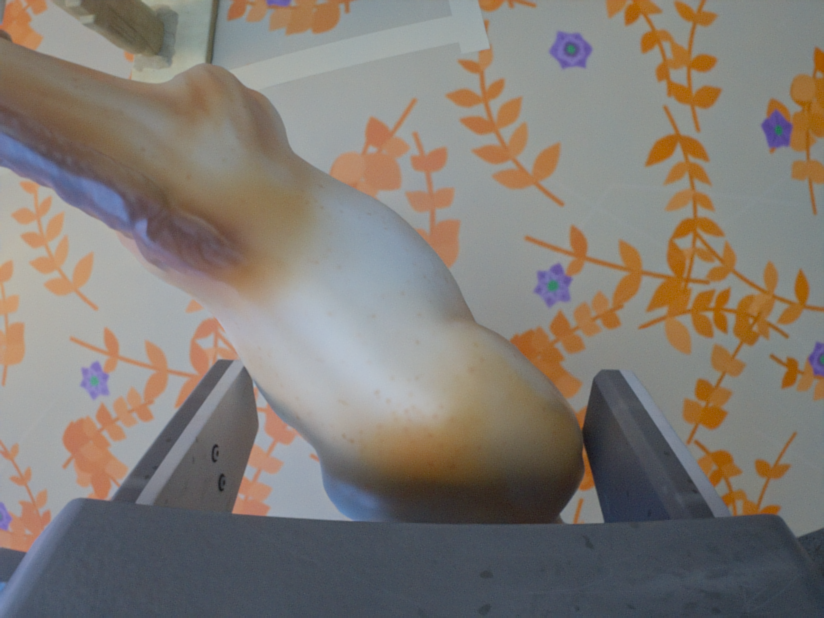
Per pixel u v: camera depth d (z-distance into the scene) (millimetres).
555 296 327
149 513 62
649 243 322
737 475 333
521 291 327
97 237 334
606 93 315
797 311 322
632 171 318
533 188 322
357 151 323
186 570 55
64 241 335
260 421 340
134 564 55
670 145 316
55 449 348
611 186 320
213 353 337
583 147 318
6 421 348
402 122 321
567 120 317
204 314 335
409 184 324
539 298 327
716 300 323
